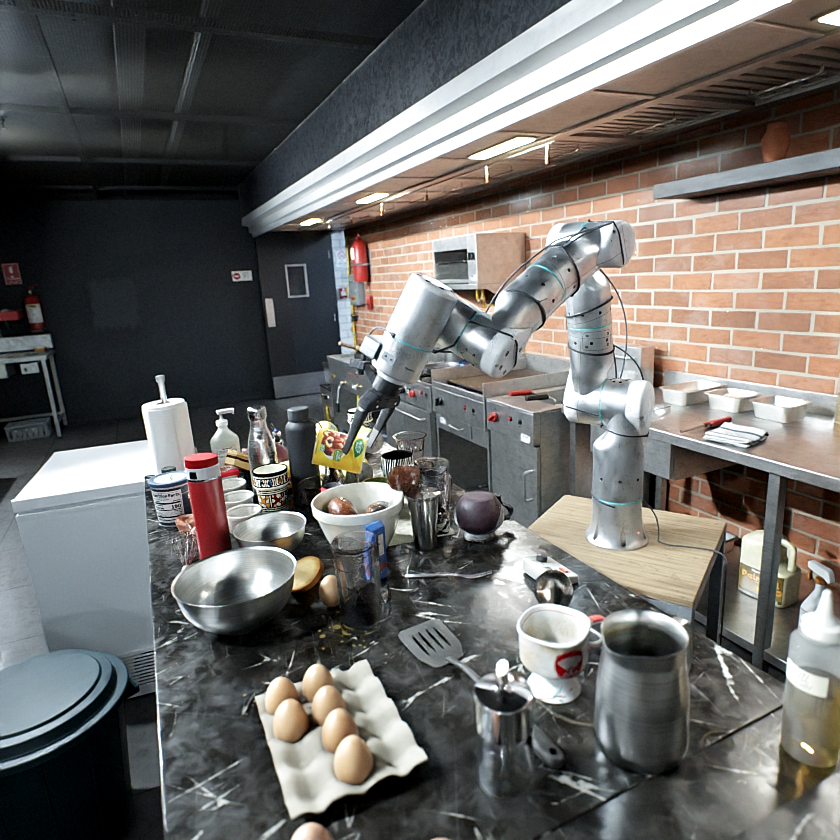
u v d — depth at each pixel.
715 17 1.292
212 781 0.687
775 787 0.637
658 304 2.886
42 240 6.512
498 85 1.951
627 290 3.056
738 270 2.480
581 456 2.806
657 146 2.746
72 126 3.636
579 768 0.676
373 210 5.082
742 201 2.413
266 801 0.657
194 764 0.713
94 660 1.700
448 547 1.235
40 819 1.474
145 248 6.958
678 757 0.658
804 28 1.501
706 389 2.503
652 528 1.609
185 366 7.404
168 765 0.714
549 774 0.670
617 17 1.466
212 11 2.213
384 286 5.995
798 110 2.166
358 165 3.197
